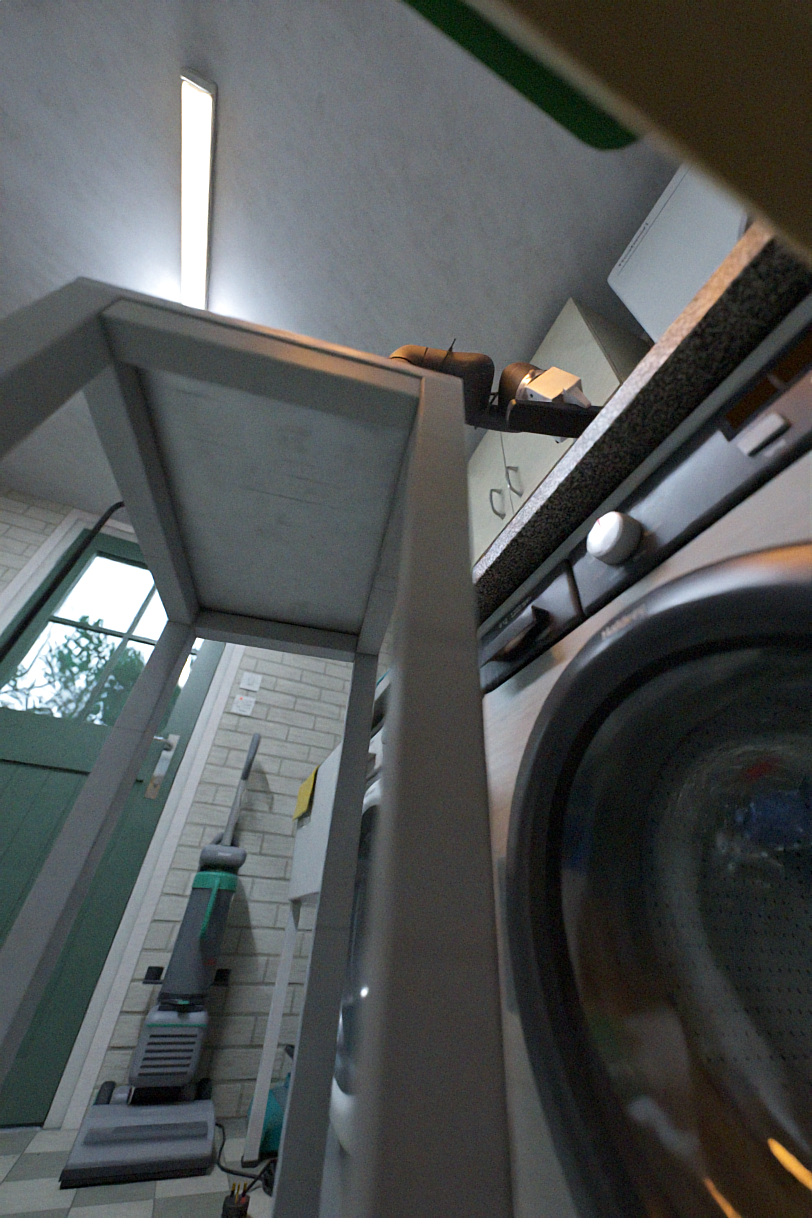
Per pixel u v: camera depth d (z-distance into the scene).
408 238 1.271
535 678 0.517
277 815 1.754
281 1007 1.177
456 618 0.216
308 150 1.139
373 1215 0.100
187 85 1.026
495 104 1.061
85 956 1.333
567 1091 0.282
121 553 2.138
